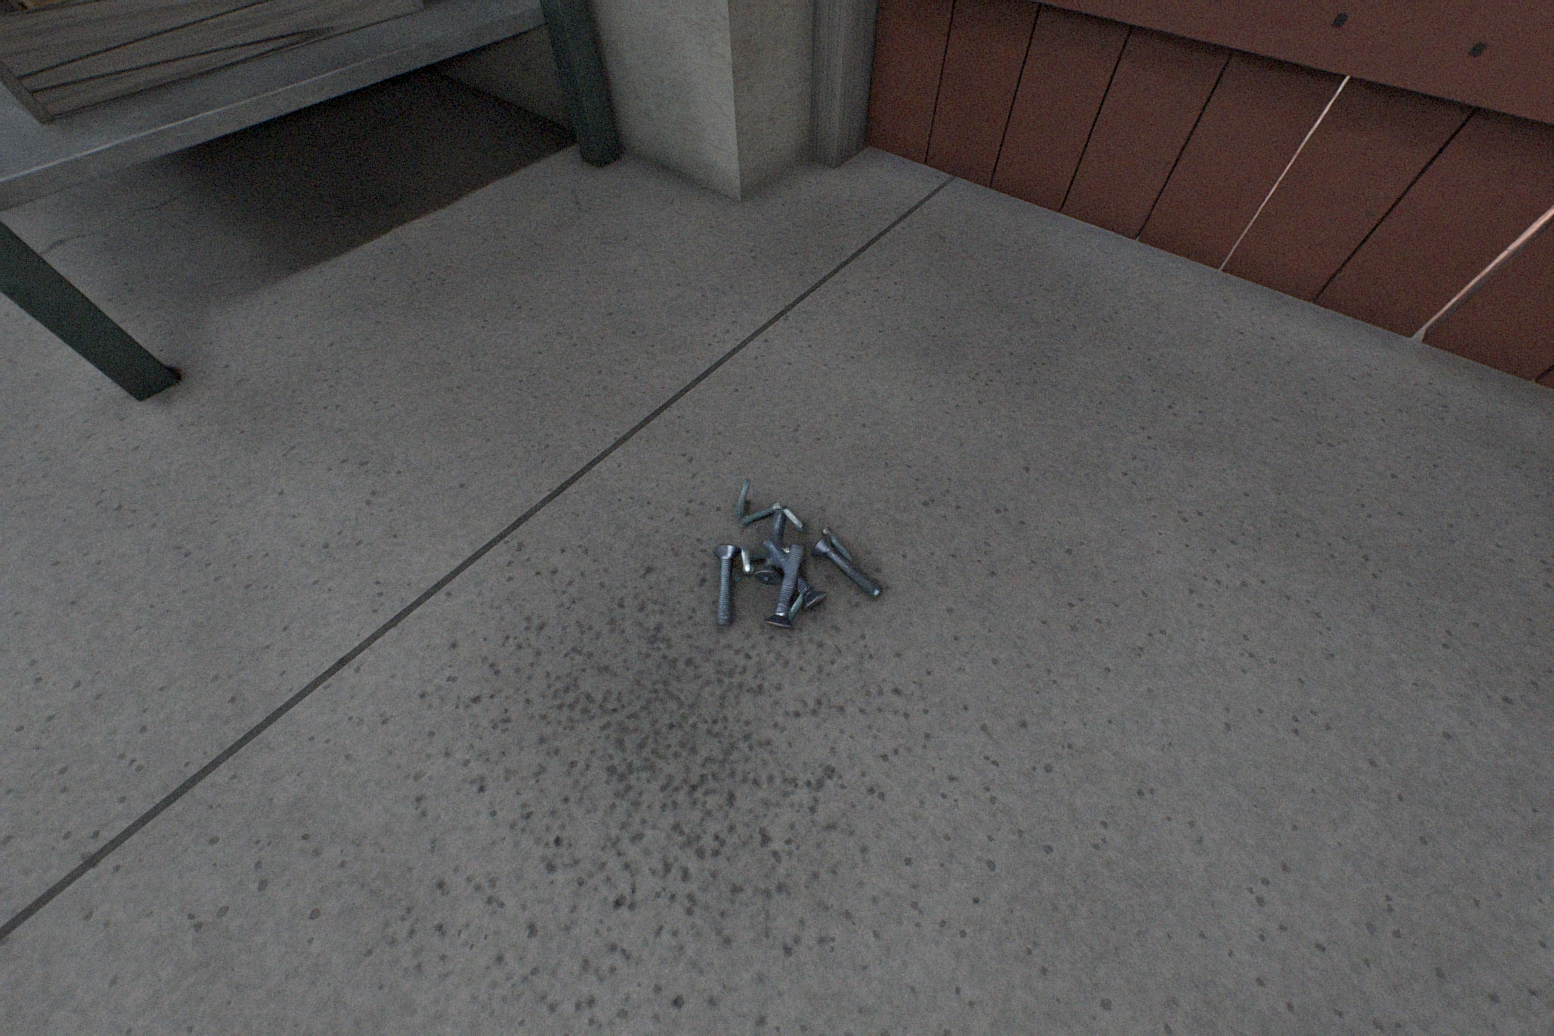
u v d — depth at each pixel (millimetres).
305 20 641
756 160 810
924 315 694
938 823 396
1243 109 623
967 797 406
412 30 680
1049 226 805
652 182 853
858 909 369
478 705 435
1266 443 591
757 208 818
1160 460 576
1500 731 436
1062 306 708
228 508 528
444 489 543
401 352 645
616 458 567
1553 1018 345
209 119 562
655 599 485
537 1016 338
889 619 478
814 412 605
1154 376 642
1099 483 559
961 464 570
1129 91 669
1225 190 676
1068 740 428
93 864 376
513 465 560
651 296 706
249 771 408
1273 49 564
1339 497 554
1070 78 694
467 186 838
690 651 461
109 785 401
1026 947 359
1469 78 506
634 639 465
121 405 595
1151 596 494
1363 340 682
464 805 398
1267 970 355
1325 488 560
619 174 864
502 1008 340
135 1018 335
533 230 780
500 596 484
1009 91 740
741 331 673
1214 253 723
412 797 400
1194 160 675
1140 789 410
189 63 592
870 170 882
